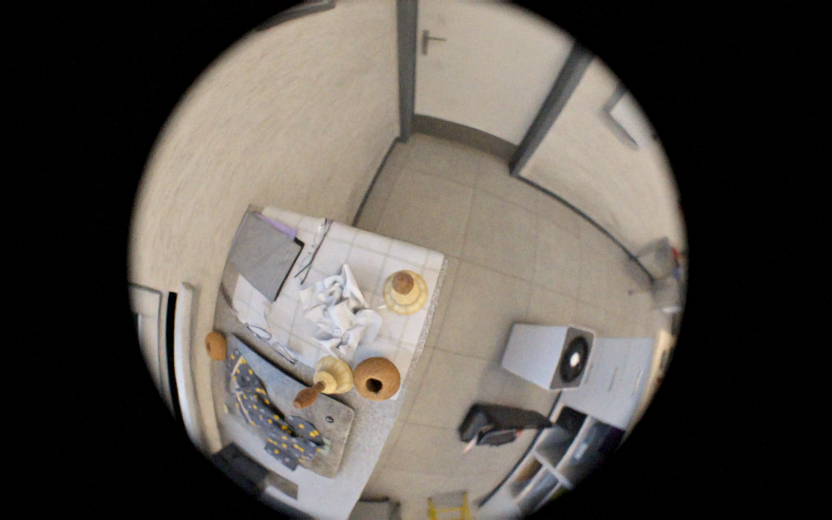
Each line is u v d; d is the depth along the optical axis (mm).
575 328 640
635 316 1140
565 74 408
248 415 248
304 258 376
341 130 729
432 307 357
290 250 363
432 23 452
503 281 1274
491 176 1477
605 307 1201
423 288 350
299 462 225
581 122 611
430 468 903
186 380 161
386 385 262
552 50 325
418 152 1523
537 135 940
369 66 596
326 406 280
